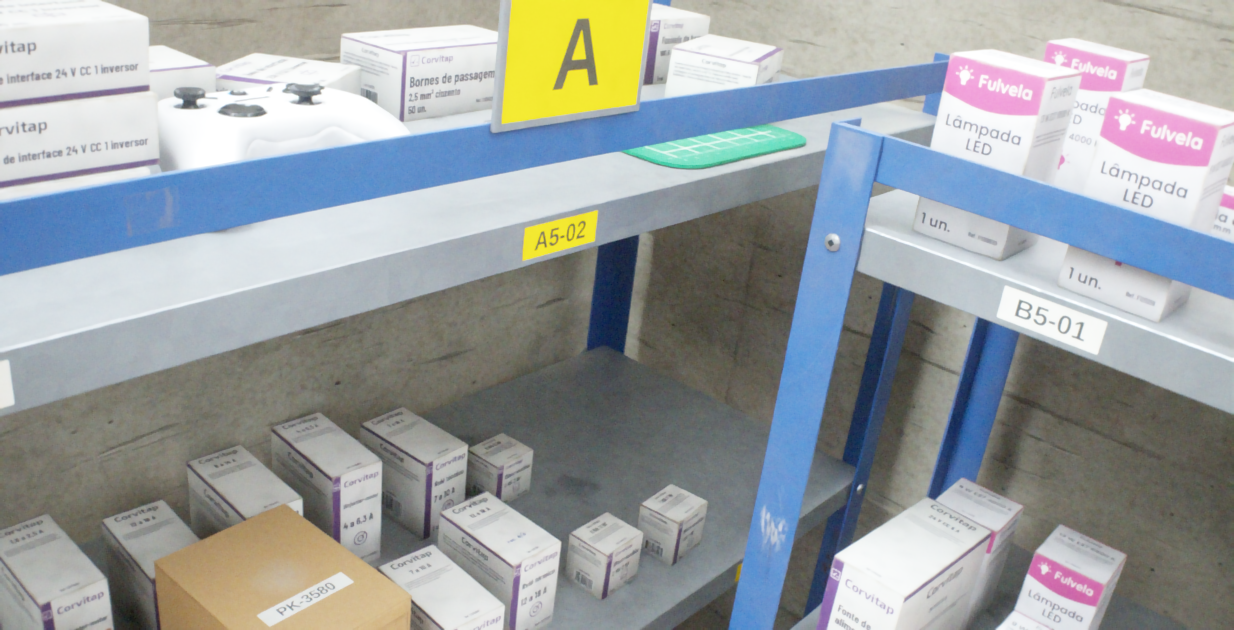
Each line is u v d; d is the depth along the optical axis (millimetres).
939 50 1094
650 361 1468
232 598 669
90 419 939
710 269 1362
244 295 479
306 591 685
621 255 1345
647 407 1255
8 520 906
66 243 405
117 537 787
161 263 492
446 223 586
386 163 515
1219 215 726
